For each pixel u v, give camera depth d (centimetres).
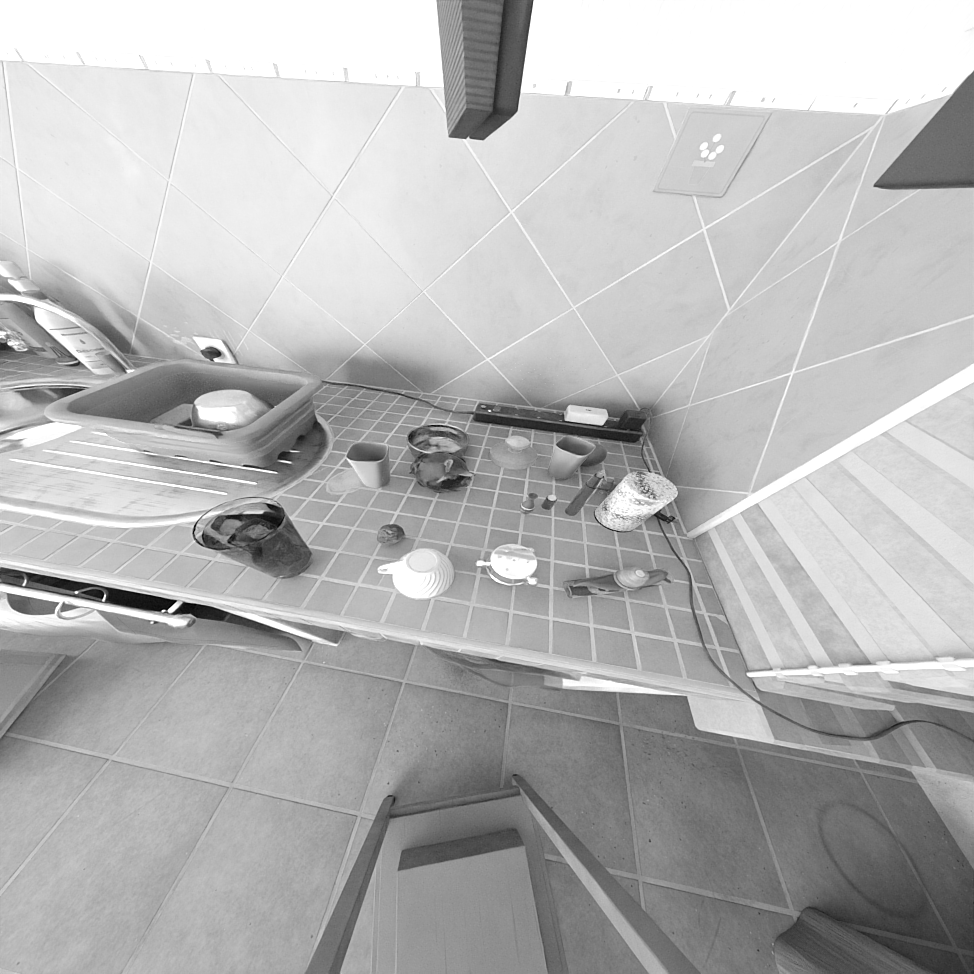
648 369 69.9
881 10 33.0
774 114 39.1
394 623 38.8
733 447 47.8
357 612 39.5
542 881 67.0
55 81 47.0
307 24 39.6
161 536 46.1
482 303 63.8
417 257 58.8
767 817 86.0
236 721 93.8
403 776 87.3
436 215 53.0
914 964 61.9
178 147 51.1
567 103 41.0
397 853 68.6
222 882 72.0
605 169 45.3
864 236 36.2
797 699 36.4
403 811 74.3
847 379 33.9
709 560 48.0
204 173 53.4
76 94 47.8
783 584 36.2
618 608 42.3
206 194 55.8
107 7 41.0
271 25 40.1
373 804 82.9
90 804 79.6
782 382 42.1
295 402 56.2
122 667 102.3
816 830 84.7
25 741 87.5
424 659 110.1
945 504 25.0
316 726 94.2
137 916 67.9
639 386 73.8
